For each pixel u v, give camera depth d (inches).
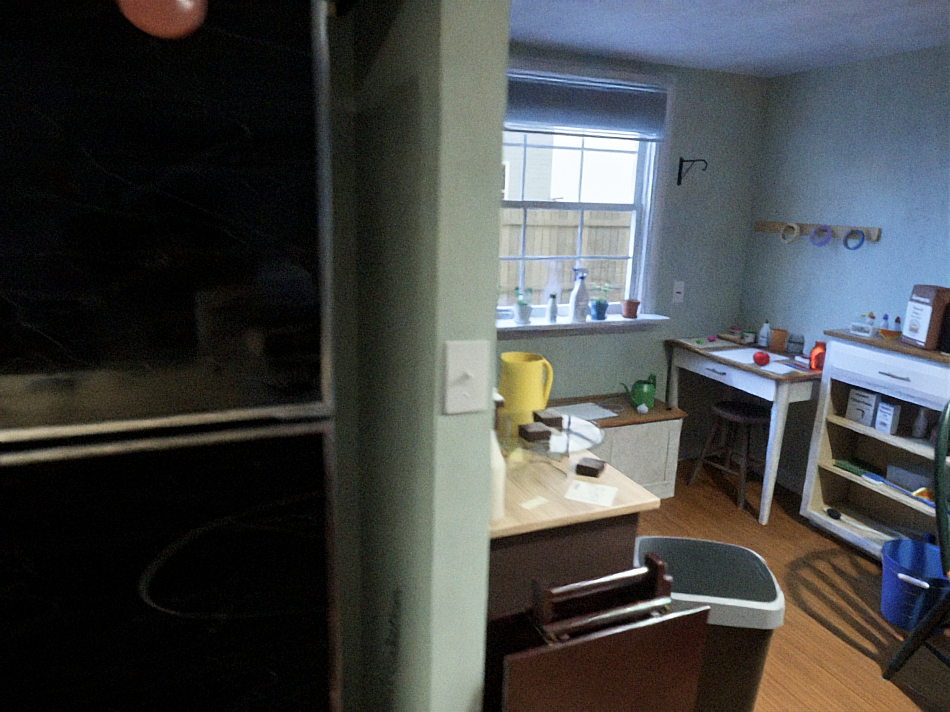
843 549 113.82
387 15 44.51
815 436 116.97
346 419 61.57
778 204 135.74
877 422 110.00
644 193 132.59
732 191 139.18
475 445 42.00
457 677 45.85
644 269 135.27
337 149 55.59
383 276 49.95
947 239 105.47
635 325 137.05
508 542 50.89
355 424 62.03
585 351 134.46
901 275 112.79
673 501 130.05
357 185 56.07
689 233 137.48
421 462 43.84
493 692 49.39
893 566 92.32
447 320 39.22
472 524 43.33
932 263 107.88
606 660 47.41
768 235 138.64
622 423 121.72
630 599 52.04
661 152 129.63
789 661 85.49
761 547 113.65
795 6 86.62
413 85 40.30
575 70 115.91
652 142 126.91
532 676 45.03
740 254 144.05
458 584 44.03
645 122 124.68
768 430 131.31
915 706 78.42
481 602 45.12
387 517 53.72
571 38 107.68
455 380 40.15
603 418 122.46
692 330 143.92
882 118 114.12
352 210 57.26
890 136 113.02
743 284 145.93
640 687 49.65
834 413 117.46
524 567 52.06
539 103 115.60
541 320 127.00
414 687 49.25
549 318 124.84
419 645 47.21
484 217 38.58
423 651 46.34
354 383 61.04
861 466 115.87
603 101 120.58
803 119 128.88
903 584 91.25
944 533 74.46
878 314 117.10
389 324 49.22
